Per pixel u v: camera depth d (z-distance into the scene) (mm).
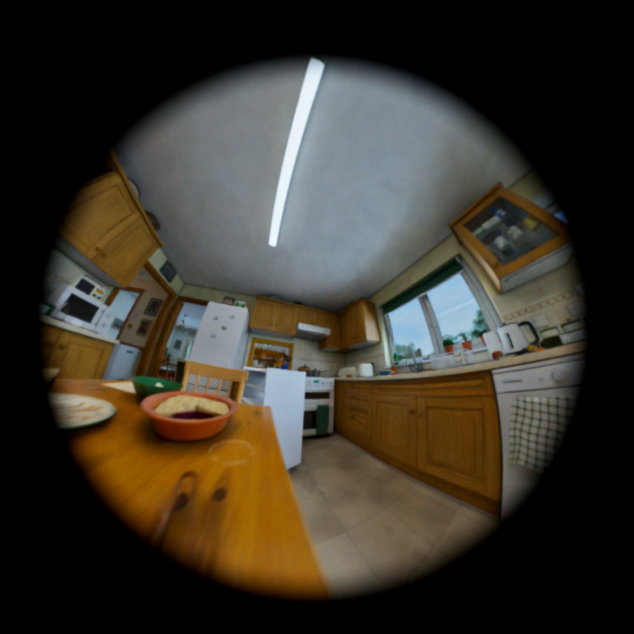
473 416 375
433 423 565
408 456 613
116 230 398
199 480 70
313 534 257
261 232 1217
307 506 425
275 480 102
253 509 58
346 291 2199
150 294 1550
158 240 866
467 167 347
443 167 429
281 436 787
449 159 363
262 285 2124
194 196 711
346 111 285
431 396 641
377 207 900
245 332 1823
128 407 125
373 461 855
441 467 401
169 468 66
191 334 4652
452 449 399
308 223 1135
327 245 1385
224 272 1777
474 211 501
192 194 688
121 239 470
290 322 2198
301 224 1147
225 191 751
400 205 829
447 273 1026
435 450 479
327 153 546
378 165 573
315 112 303
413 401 752
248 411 367
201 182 620
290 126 378
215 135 342
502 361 307
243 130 360
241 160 547
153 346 1339
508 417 222
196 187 644
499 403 275
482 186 397
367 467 781
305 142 478
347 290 2171
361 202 884
